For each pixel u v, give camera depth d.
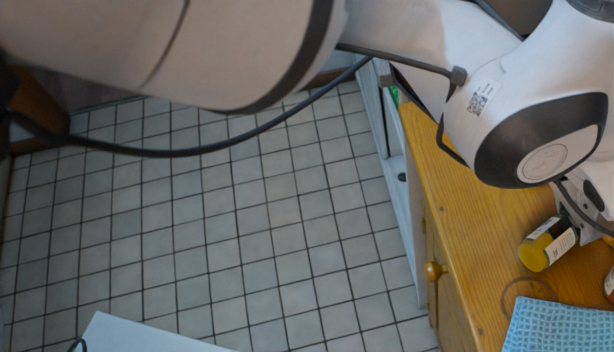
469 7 0.383
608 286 0.588
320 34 0.204
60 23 0.145
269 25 0.183
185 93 0.194
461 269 0.615
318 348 1.442
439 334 1.278
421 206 1.033
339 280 1.538
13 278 1.469
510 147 0.348
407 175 0.928
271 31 0.186
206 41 0.173
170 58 0.173
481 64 0.355
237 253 1.557
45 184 1.628
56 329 1.409
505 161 0.357
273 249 1.571
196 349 0.705
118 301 1.461
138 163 1.685
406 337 1.474
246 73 0.195
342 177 1.703
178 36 0.166
